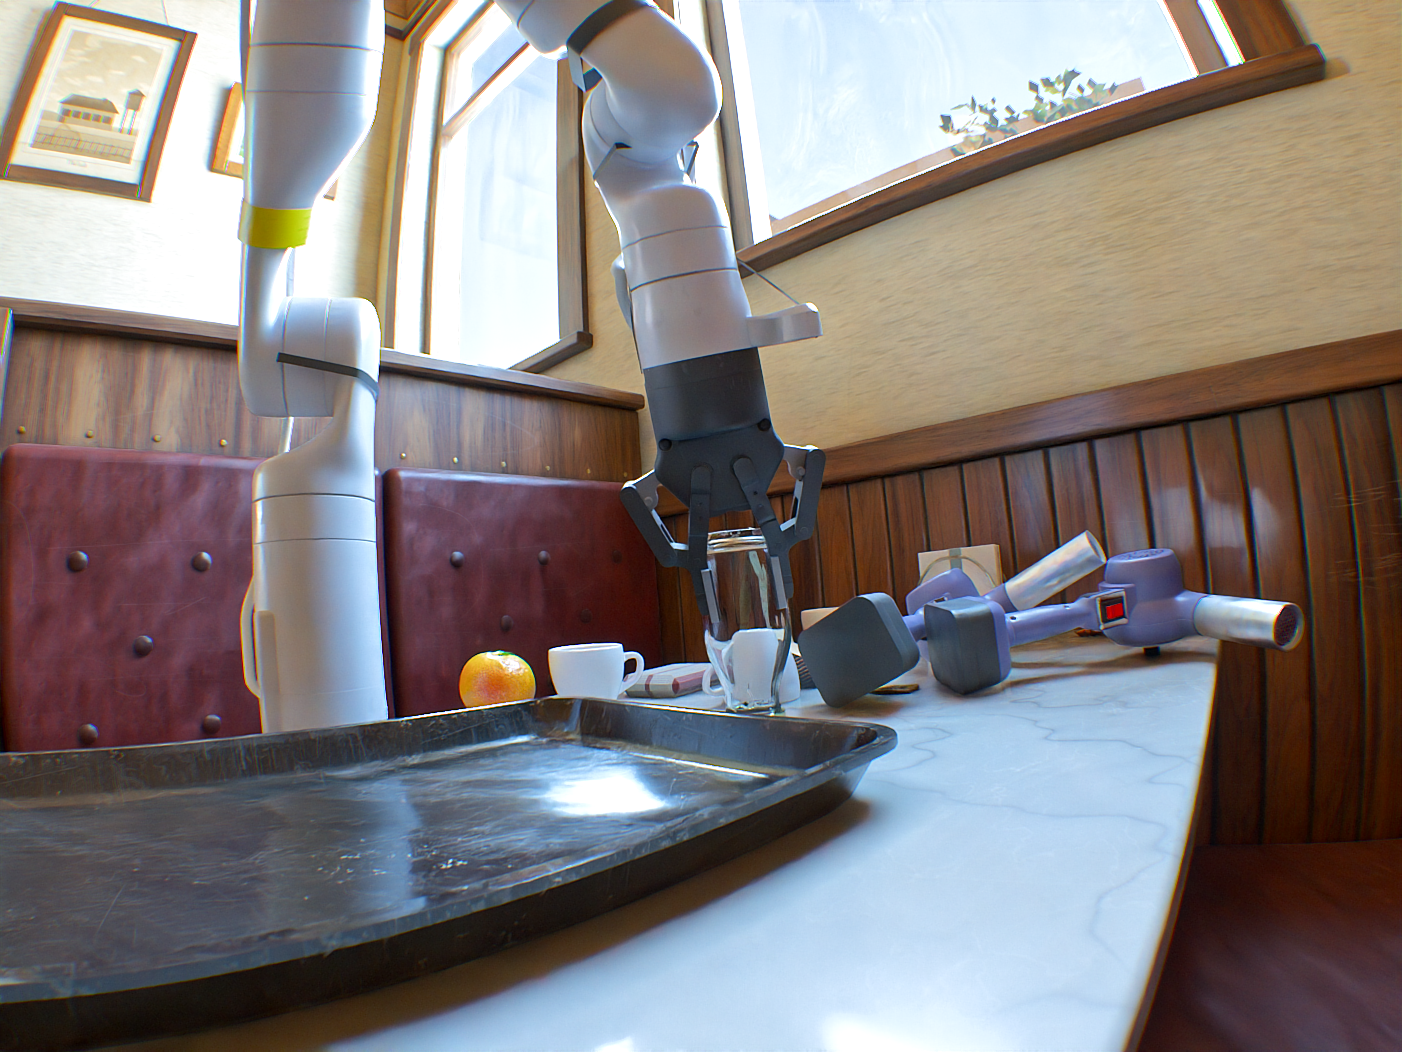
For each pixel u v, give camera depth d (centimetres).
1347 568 61.3
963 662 49.6
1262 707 67.5
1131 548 80.3
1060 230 86.7
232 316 209.5
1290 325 66.1
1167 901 15.3
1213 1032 34.7
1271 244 67.0
